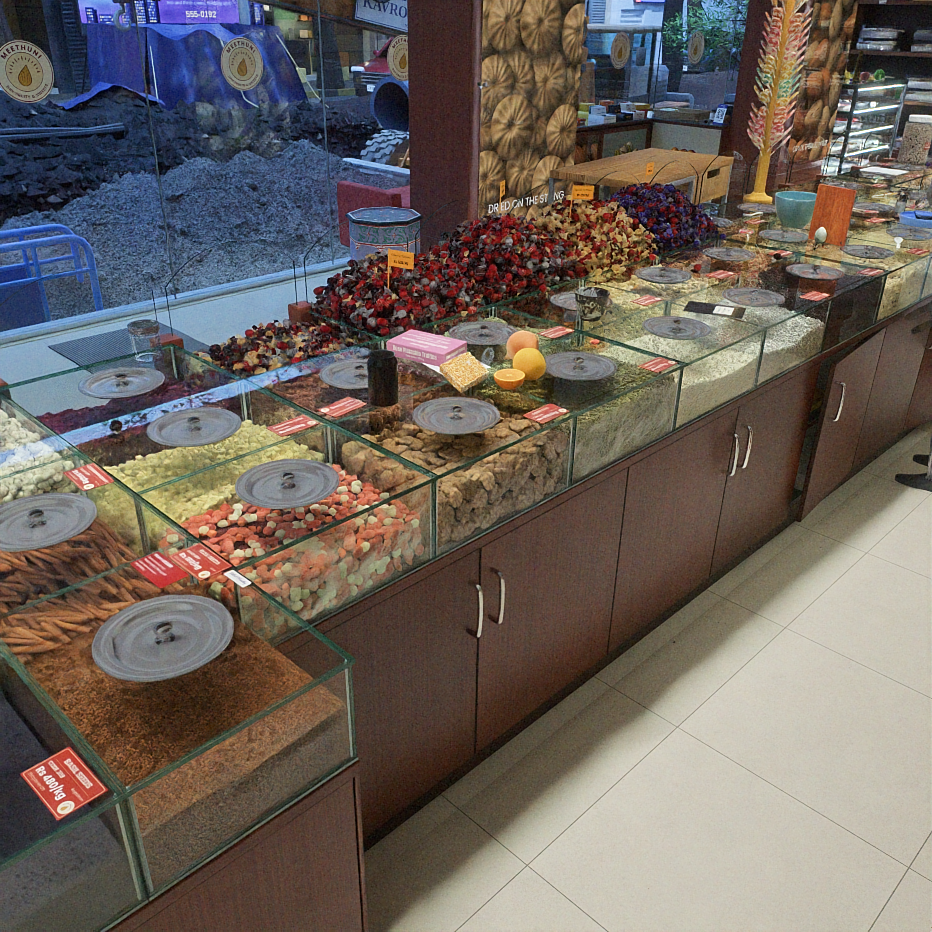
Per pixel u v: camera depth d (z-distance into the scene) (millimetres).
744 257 3183
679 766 2222
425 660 1849
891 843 2028
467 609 1896
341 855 1346
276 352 2274
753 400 2588
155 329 2125
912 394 3734
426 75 4593
